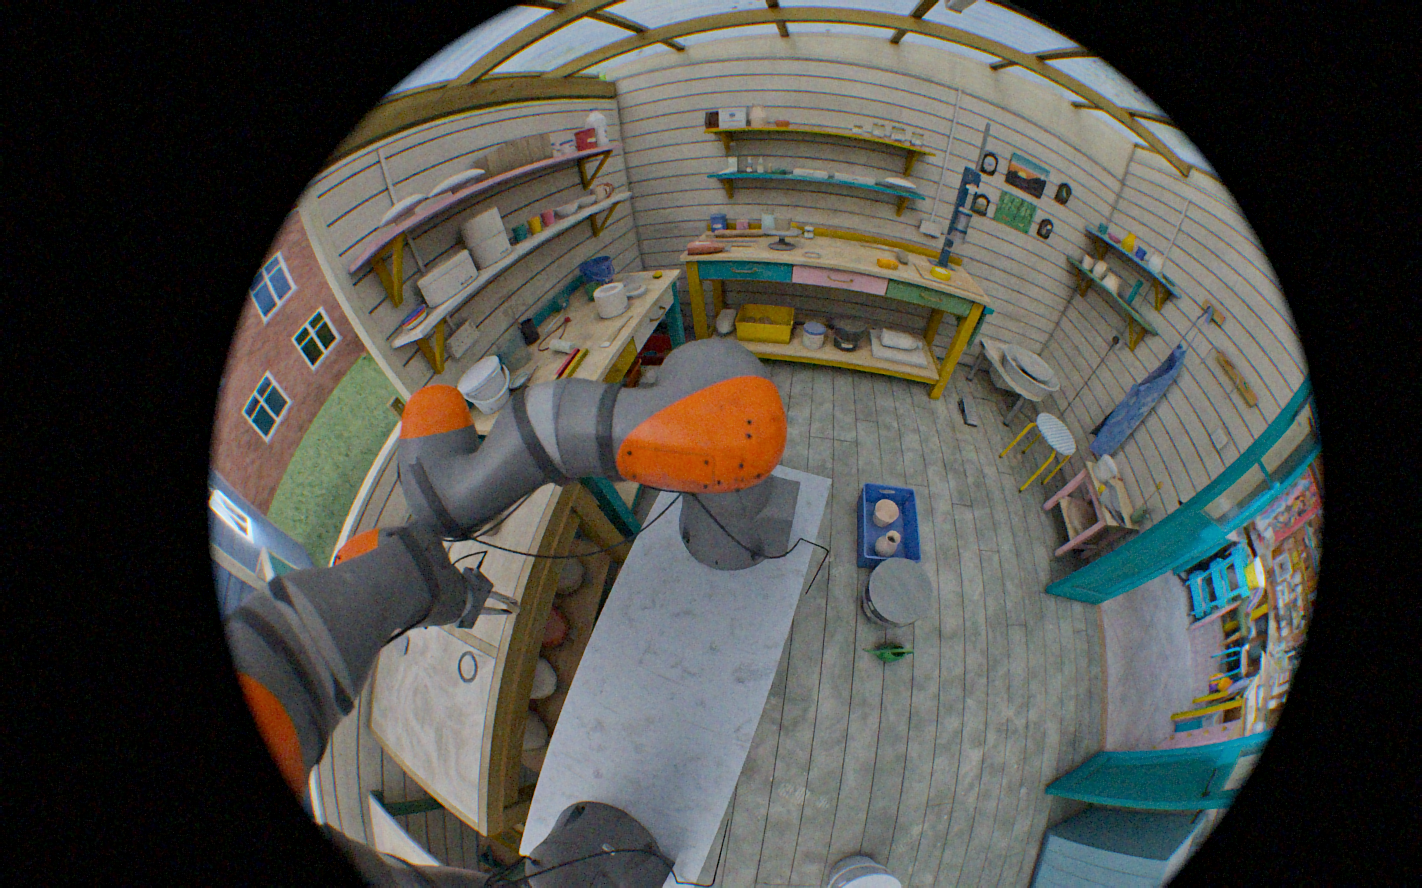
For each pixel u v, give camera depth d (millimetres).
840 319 2006
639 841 371
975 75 485
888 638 1396
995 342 2046
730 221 1752
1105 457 1254
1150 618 1286
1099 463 1253
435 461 282
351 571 134
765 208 1651
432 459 278
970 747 1096
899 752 1121
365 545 186
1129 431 1184
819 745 1157
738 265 1570
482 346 942
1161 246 555
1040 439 2080
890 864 812
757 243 1624
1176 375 767
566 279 1326
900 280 1477
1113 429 1239
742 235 1680
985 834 821
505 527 768
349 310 313
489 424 905
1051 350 1960
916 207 1457
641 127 1091
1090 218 968
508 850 585
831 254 1554
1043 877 480
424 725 444
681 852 389
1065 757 959
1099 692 1114
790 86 861
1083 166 669
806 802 1019
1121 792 450
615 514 1394
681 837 409
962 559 1590
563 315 1265
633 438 342
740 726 541
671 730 530
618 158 1232
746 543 647
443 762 406
